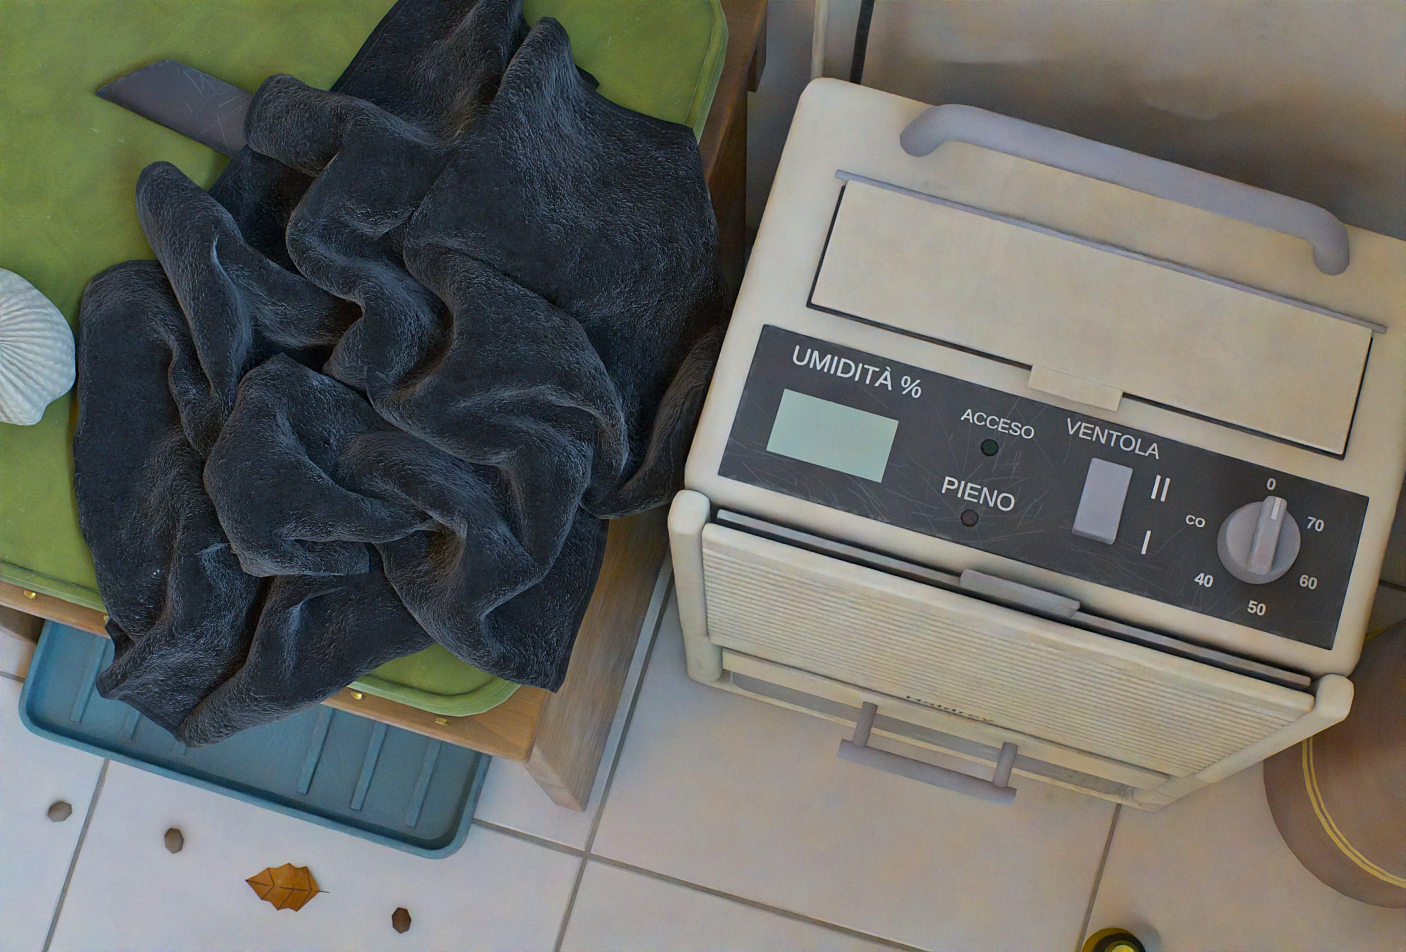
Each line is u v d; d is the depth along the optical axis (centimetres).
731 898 152.1
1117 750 130.9
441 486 105.6
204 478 105.4
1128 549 105.2
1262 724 110.7
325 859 152.8
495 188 107.1
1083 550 105.3
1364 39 107.8
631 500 109.0
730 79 118.9
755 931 151.5
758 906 152.0
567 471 106.5
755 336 107.5
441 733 112.7
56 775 154.0
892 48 125.2
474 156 107.2
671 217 111.6
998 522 105.6
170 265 108.2
